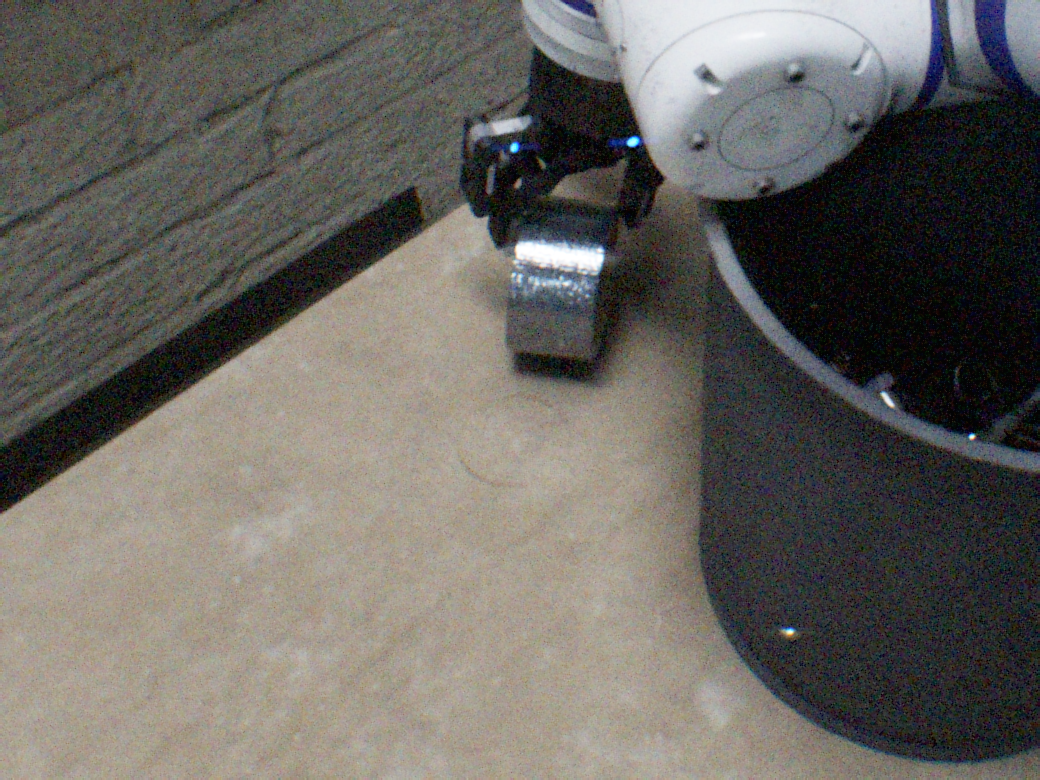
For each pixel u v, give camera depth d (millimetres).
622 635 762
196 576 752
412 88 1164
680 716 733
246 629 735
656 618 772
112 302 1003
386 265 931
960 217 857
